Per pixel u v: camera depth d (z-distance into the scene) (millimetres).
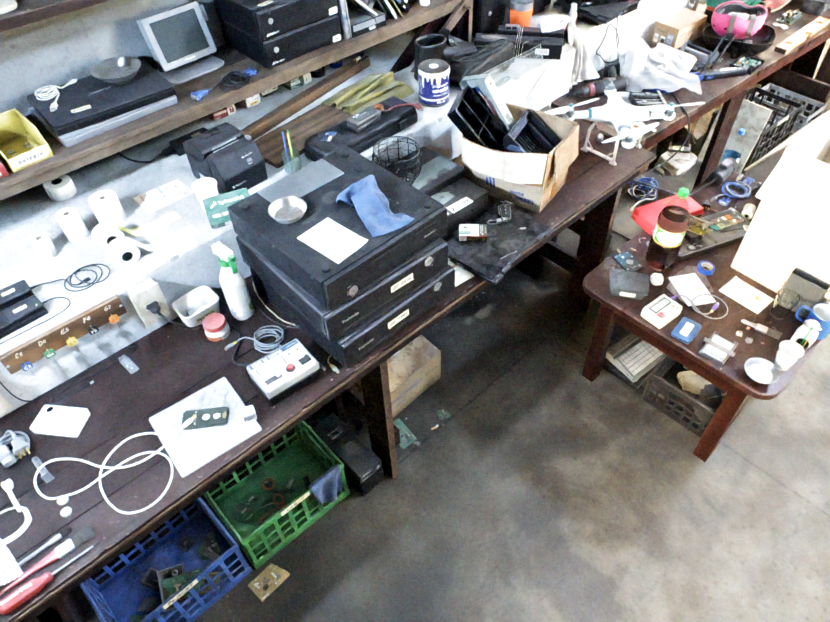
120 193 1890
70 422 1531
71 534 1362
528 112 2061
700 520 2204
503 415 2511
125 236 1753
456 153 2322
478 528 2196
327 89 2278
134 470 1464
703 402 2510
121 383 1636
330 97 2226
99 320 1614
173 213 1820
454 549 2147
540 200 2048
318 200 1677
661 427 2462
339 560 2129
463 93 1962
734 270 2271
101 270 1655
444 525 2206
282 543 2140
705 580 2066
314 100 2244
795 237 2038
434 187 2003
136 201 1861
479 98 2043
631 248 2352
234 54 2079
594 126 2446
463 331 2818
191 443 1506
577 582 2067
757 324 2080
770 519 2203
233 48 2095
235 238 1801
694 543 2149
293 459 2382
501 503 2258
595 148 2342
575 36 2525
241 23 1961
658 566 2099
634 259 2307
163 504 1405
